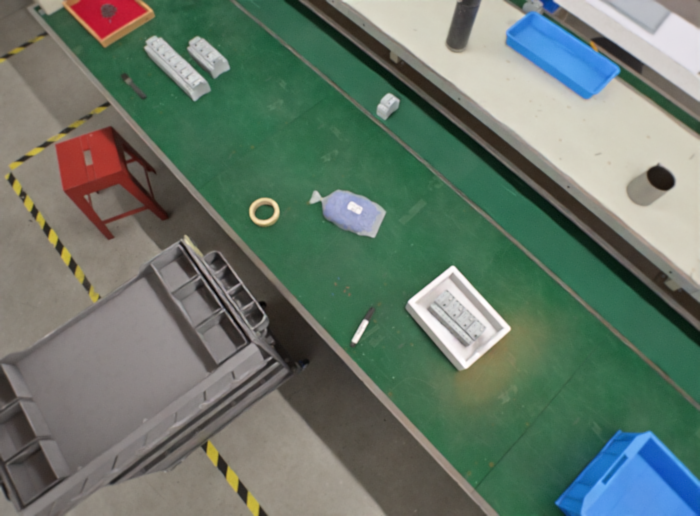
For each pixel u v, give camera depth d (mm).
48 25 1794
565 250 1453
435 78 1288
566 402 1277
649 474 1195
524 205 1511
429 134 1611
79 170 1871
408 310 1358
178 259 1183
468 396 1281
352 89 1682
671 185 1076
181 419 929
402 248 1447
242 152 1572
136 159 2254
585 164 1177
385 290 1394
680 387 1294
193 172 1540
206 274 1113
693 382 1300
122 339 1106
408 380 1295
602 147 1199
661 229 1110
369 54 1745
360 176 1542
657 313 1378
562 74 1248
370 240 1455
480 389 1288
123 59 1728
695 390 1291
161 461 1535
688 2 321
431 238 1461
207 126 1611
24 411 985
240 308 1214
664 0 333
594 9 1037
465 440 1237
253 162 1557
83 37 1771
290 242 1449
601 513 1159
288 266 1419
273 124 1618
